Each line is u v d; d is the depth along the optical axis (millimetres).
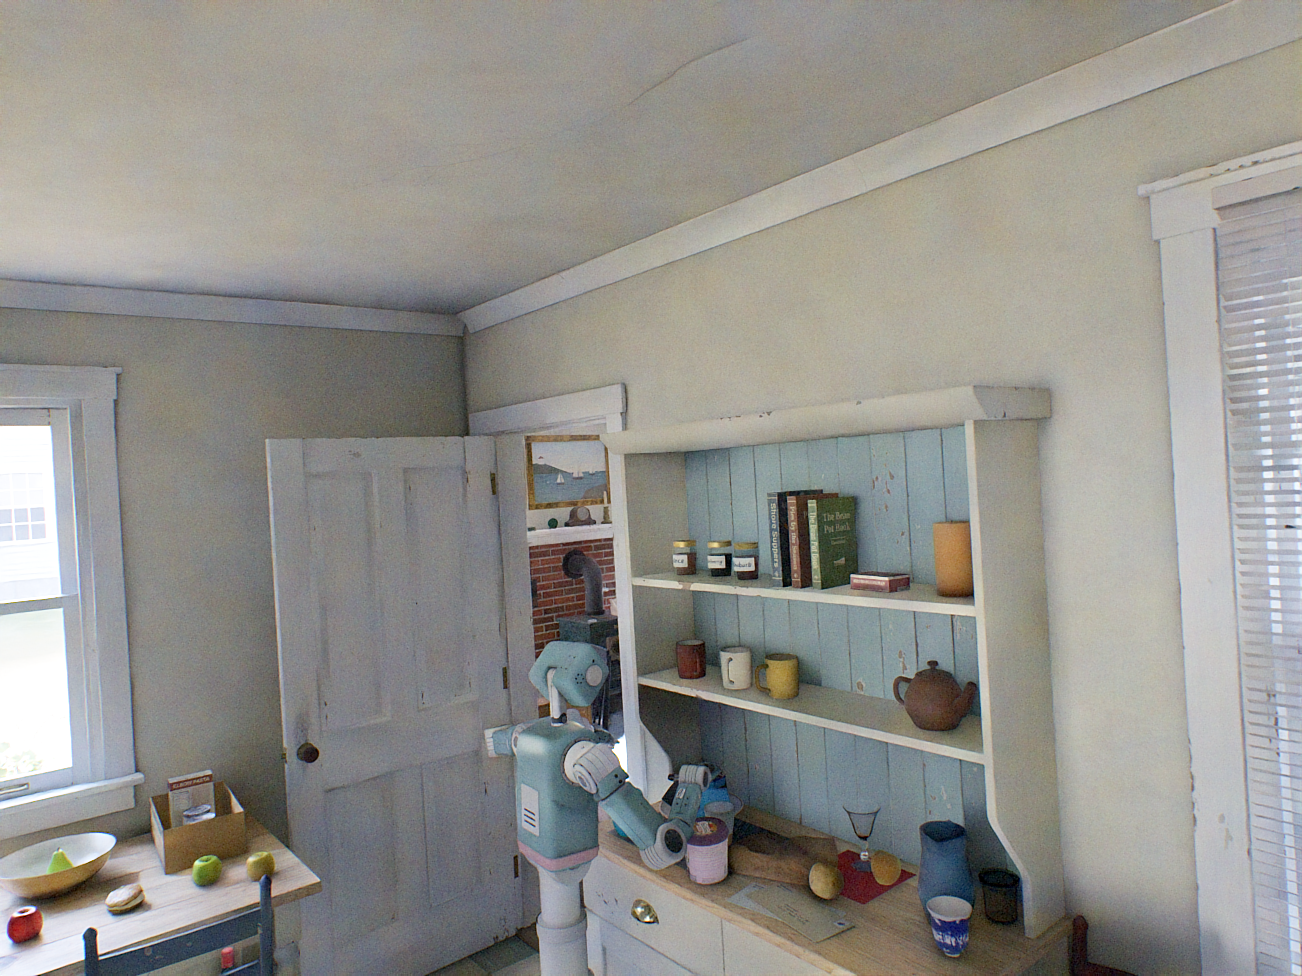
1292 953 1483
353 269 2792
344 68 1478
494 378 3499
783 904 1880
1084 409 1703
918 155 1940
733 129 1838
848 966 1639
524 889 3607
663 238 2585
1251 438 1489
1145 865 1654
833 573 2012
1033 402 1708
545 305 3171
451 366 3658
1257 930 1516
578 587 7400
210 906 2326
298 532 3032
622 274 2806
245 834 2666
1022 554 1719
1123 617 1665
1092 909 1736
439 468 3402
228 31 1341
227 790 2888
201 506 3039
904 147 1945
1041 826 1728
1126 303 1634
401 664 3262
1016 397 1668
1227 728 1521
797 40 1473
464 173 2002
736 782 2490
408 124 1718
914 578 2000
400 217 2294
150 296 2924
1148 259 1601
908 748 2034
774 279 2313
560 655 2050
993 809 1628
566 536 7313
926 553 1972
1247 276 1483
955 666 1929
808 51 1514
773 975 1801
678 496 2583
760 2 1347
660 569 2530
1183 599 1566
